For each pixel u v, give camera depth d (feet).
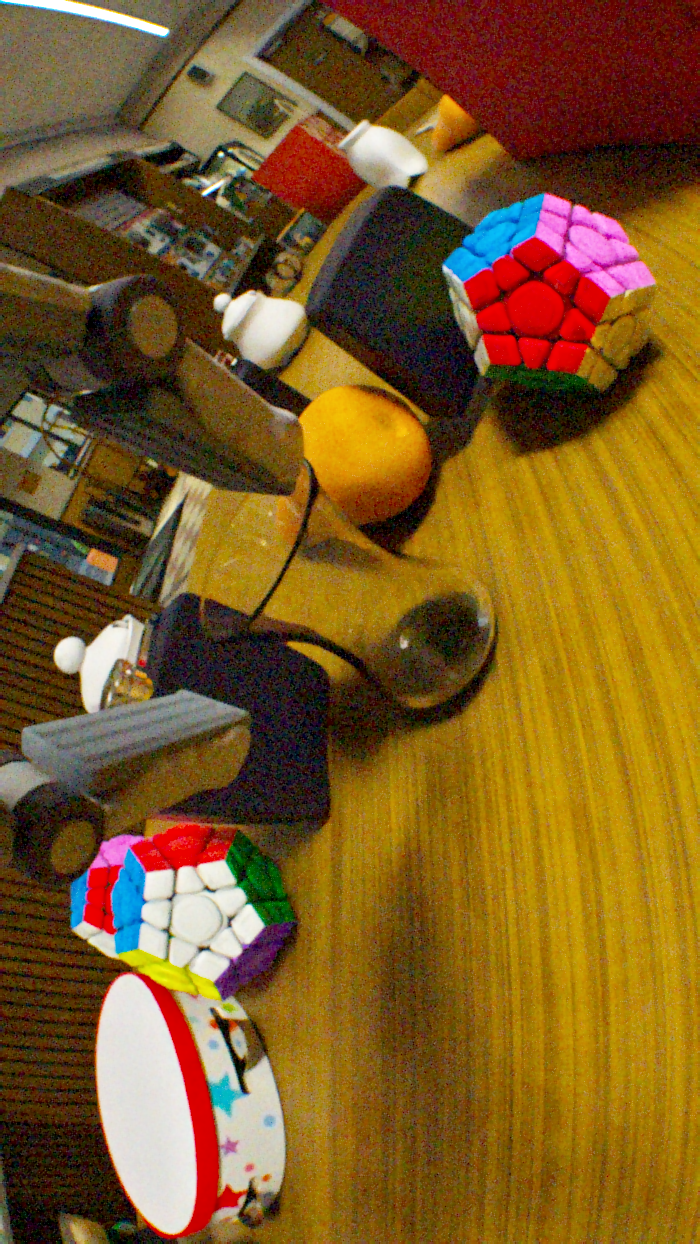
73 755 0.171
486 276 0.435
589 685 0.448
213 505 1.755
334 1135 0.431
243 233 9.084
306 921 0.631
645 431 0.476
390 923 0.524
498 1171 0.284
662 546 0.427
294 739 0.693
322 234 2.599
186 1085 0.468
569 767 0.435
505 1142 0.299
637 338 0.478
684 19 0.202
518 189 0.894
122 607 7.722
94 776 0.166
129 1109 0.549
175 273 6.191
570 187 0.728
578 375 0.473
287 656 0.732
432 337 0.624
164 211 7.997
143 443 0.184
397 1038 0.445
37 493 15.096
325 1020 0.531
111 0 3.785
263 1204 0.415
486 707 0.538
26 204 4.665
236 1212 0.388
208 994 0.554
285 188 2.468
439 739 0.575
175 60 8.129
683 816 0.334
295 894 0.670
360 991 0.512
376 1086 0.431
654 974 0.295
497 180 1.005
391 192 0.496
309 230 2.558
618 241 0.400
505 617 0.561
